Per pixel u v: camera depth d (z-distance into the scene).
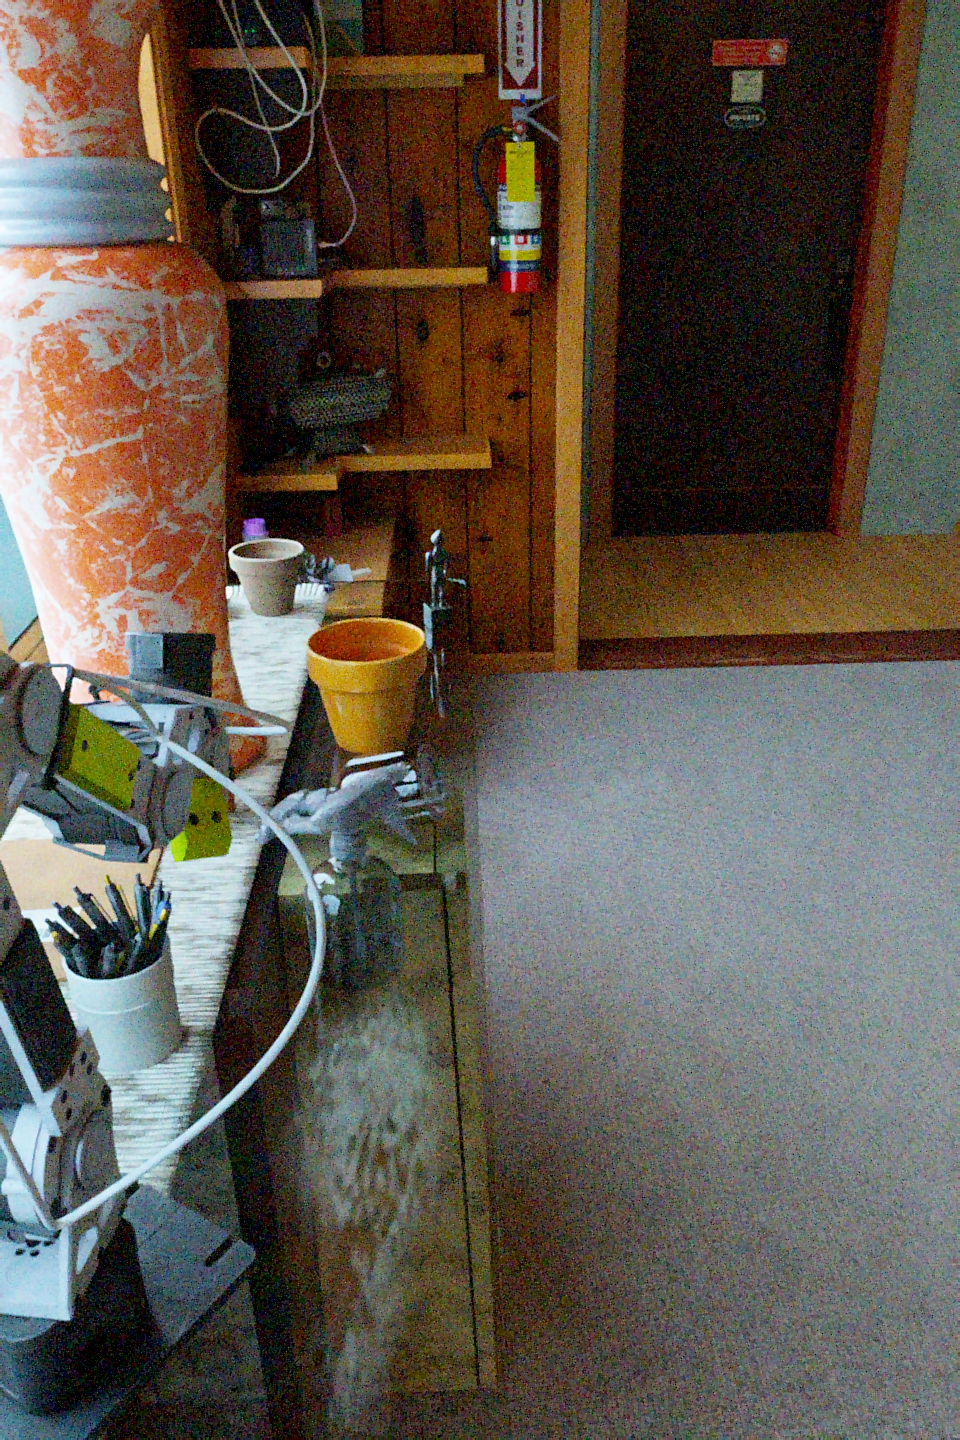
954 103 4.049
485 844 2.627
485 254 3.006
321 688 1.350
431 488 3.267
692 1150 1.805
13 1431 0.629
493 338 3.097
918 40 3.947
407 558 3.358
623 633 3.789
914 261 4.270
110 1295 0.651
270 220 2.635
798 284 4.382
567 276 3.020
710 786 2.853
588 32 2.789
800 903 2.399
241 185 2.550
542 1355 1.499
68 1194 0.609
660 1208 1.706
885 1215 1.688
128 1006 0.866
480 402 3.169
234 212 2.689
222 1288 0.707
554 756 3.011
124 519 1.154
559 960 2.241
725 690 3.367
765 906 2.391
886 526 4.705
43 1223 0.606
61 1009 0.595
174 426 1.138
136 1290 0.670
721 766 2.946
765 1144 1.814
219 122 2.496
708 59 4.050
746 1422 1.415
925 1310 1.548
